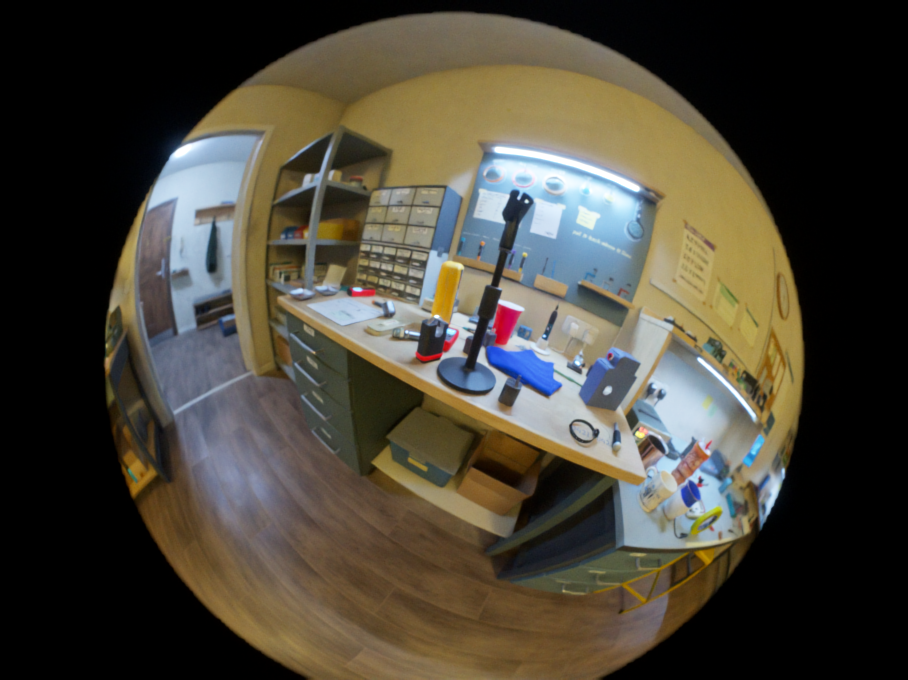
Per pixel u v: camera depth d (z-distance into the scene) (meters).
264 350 1.310
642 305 0.586
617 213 0.491
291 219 1.037
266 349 1.327
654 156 0.261
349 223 0.902
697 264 0.376
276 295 1.246
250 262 0.906
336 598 0.352
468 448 0.904
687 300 0.461
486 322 0.378
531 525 0.527
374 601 0.404
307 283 0.781
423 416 1.017
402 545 0.694
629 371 0.400
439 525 0.834
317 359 0.637
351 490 0.870
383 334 0.521
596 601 0.376
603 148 0.382
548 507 0.733
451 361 0.461
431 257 0.767
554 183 0.553
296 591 0.289
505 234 0.301
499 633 0.316
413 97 0.521
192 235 0.761
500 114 0.474
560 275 0.696
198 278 1.184
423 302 0.798
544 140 0.480
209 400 0.831
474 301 0.910
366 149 0.658
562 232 0.628
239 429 0.830
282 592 0.243
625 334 0.660
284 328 1.166
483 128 0.544
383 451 0.977
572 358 0.764
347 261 1.158
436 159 0.700
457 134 0.600
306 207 1.030
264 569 0.290
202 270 1.203
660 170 0.286
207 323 1.491
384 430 0.925
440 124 0.593
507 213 0.290
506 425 0.352
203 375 0.953
